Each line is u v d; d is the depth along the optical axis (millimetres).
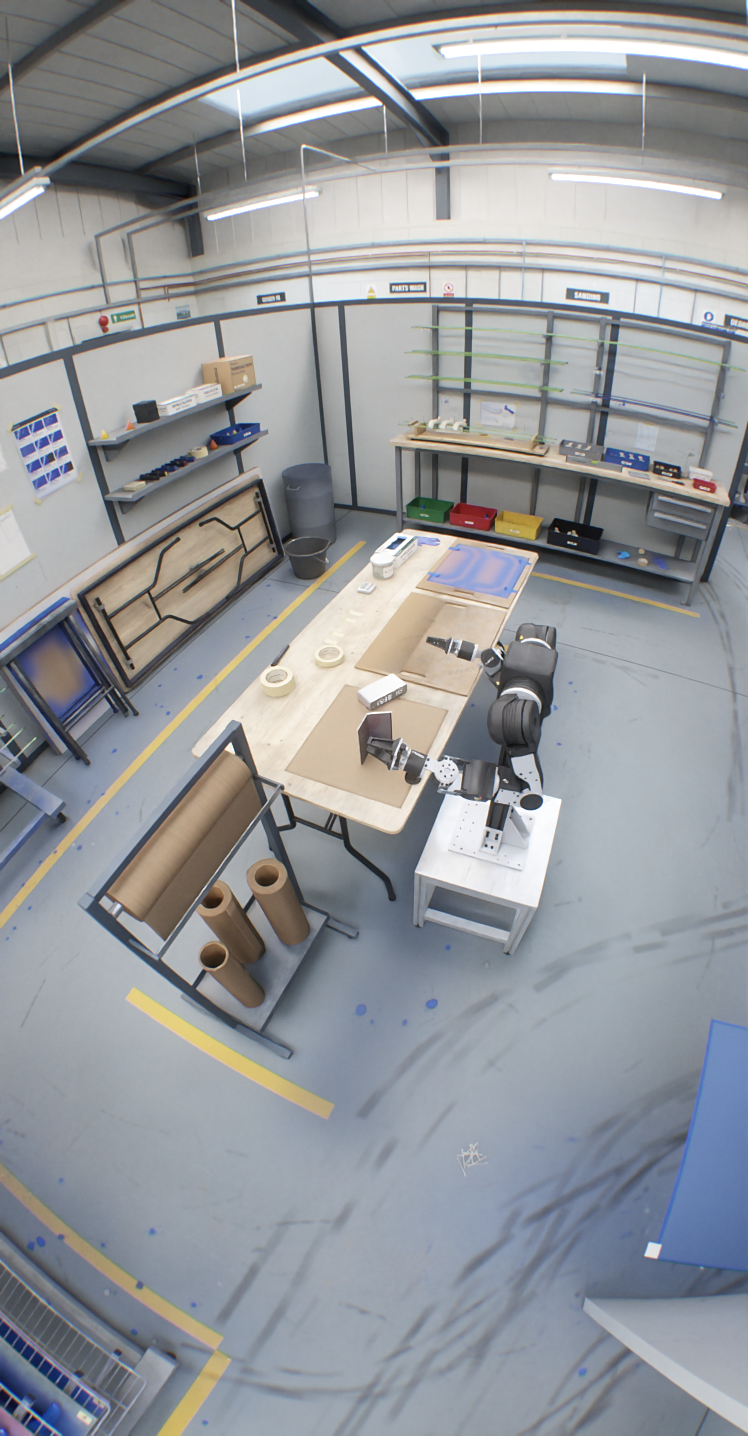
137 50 1740
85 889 2087
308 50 1187
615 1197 1170
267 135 3723
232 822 1231
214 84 1387
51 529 2352
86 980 1783
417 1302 981
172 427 2846
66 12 1055
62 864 2178
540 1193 1219
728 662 3048
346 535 4443
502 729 1087
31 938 1898
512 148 2577
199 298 6057
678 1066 1463
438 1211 1206
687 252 3572
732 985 1646
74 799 2458
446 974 1816
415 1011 1719
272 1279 1036
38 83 1769
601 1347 790
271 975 1680
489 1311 941
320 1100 1493
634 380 3031
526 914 1584
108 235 4449
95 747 2722
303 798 1529
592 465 3194
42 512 2264
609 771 2467
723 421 2917
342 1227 1175
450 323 3286
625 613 3458
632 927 1884
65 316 4468
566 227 3920
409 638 2053
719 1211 1051
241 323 2969
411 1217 1195
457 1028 1664
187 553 3253
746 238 3218
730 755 2488
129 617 2944
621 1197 1166
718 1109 1316
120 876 984
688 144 2751
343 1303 983
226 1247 1107
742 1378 328
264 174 4507
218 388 2817
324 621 2180
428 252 4664
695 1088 1393
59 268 4168
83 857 2209
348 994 1775
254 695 1863
